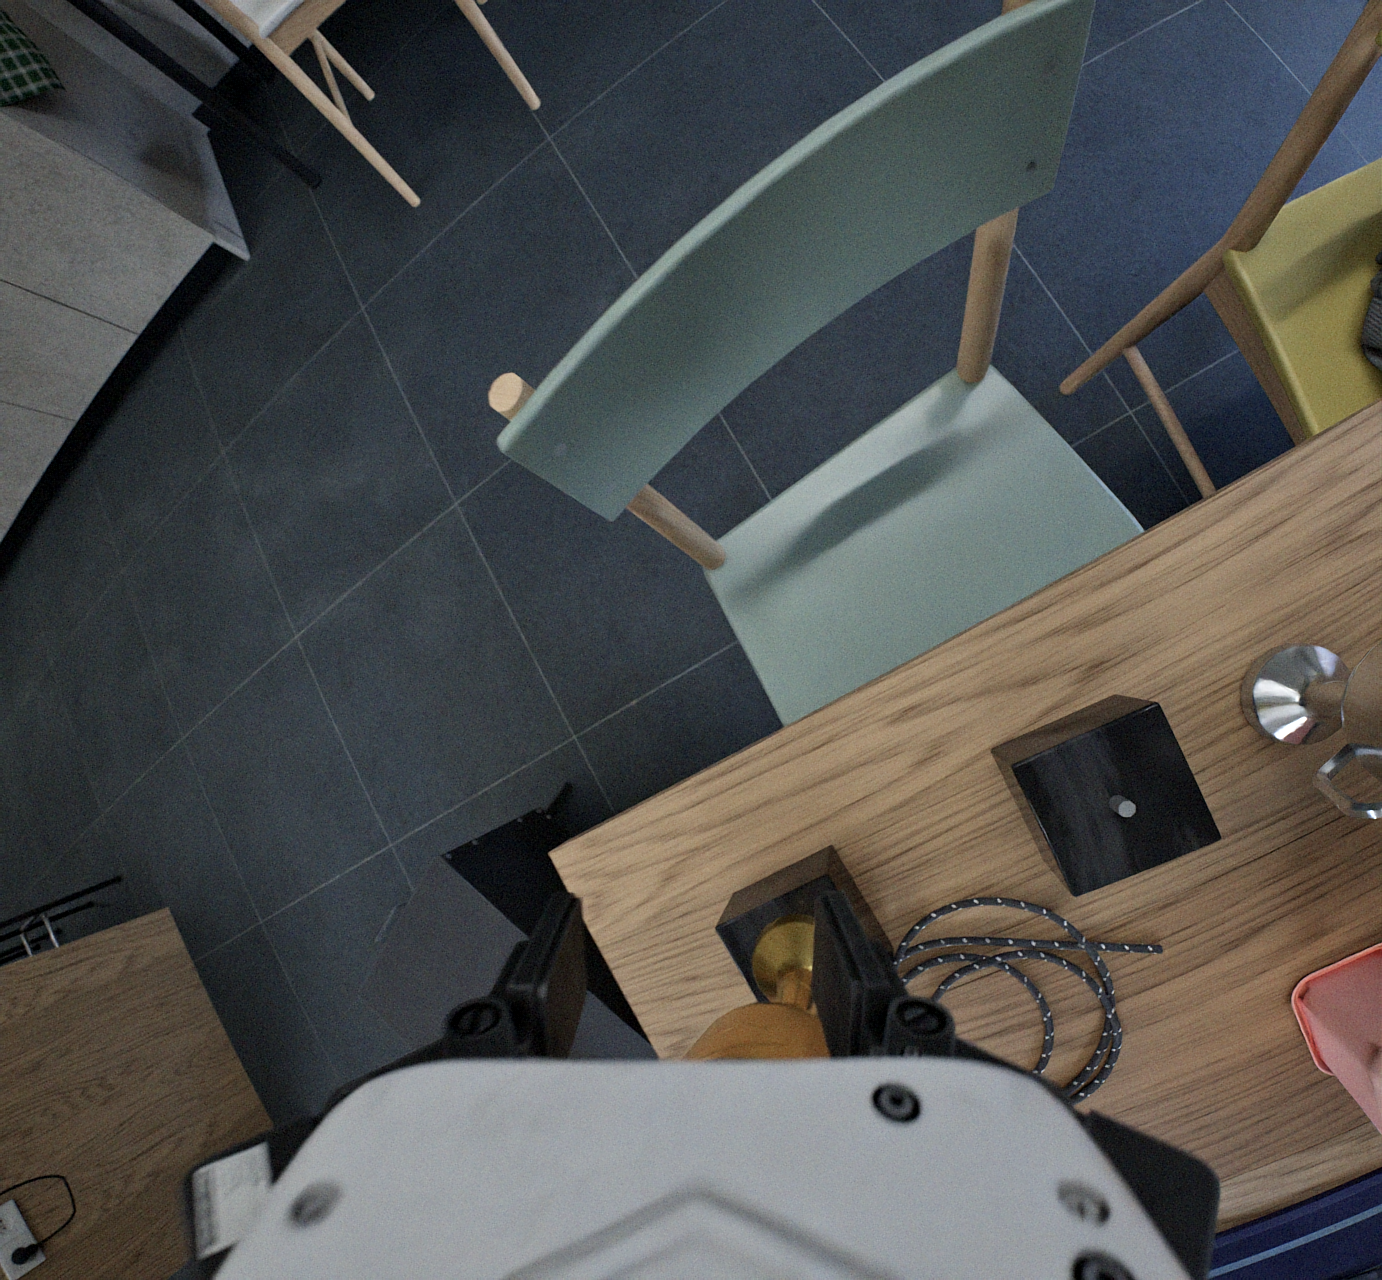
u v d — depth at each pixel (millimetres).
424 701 1329
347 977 1452
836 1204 54
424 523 1305
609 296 1158
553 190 1181
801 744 351
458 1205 53
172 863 1637
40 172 969
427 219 1271
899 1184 56
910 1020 102
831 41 1010
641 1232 51
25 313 1194
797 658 642
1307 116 365
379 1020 1430
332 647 1399
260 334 1430
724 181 1082
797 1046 184
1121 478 932
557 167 1176
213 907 1592
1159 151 877
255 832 1516
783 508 638
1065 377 945
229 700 1517
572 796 1236
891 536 609
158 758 1626
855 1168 58
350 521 1365
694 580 1140
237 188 1447
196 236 1305
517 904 832
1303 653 267
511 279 1217
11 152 900
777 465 1085
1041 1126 63
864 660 623
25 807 1907
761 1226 53
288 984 1519
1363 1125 273
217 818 1560
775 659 649
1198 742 294
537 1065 73
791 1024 198
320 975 1480
